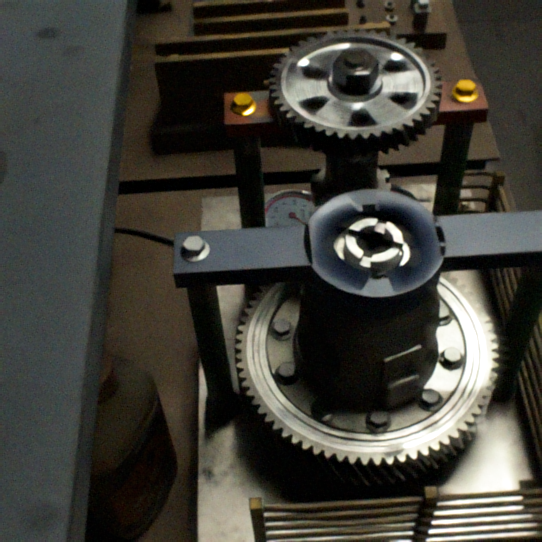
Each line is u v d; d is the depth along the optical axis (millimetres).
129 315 950
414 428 662
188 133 1087
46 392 379
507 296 797
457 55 1220
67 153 478
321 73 681
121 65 535
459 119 677
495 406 772
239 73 1039
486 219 615
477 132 1115
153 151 1119
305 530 707
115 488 696
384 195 634
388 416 670
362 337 619
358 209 626
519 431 755
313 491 728
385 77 674
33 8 572
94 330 409
